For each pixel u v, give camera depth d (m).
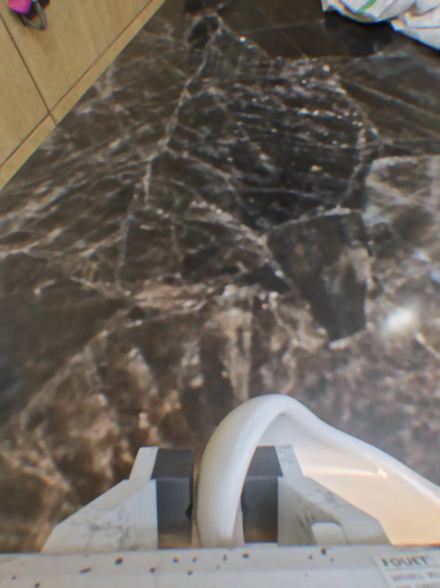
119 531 0.077
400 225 0.377
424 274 0.352
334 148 0.427
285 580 0.056
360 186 0.401
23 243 0.391
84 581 0.057
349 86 0.471
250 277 0.360
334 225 0.381
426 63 0.482
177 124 0.457
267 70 0.493
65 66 0.628
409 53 0.493
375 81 0.472
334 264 0.361
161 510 0.096
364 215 0.384
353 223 0.381
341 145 0.428
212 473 0.091
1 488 0.290
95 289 0.363
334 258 0.364
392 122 0.440
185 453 0.106
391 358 0.319
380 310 0.338
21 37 0.541
